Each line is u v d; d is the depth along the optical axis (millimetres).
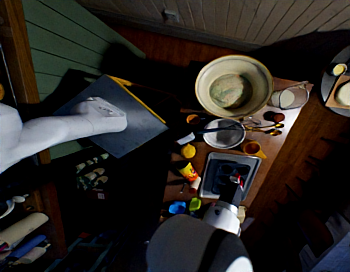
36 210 721
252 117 574
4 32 448
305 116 1538
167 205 755
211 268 130
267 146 628
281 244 1669
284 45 1068
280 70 1353
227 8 780
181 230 192
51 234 826
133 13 996
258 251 2491
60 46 587
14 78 500
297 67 1346
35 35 504
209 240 162
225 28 983
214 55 1292
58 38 573
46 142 312
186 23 1004
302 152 1715
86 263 1636
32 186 661
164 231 200
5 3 421
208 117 570
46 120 321
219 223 257
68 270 1593
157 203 1993
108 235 1886
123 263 2549
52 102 616
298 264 1376
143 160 1713
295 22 796
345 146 1695
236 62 401
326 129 1603
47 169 672
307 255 1496
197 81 399
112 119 480
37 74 540
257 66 399
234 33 1024
